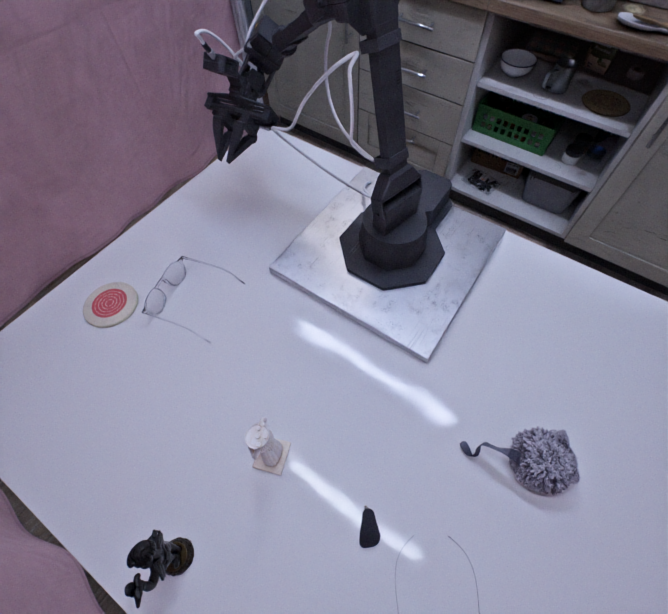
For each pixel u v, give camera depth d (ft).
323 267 2.550
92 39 2.096
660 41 3.473
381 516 1.854
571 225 5.398
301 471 1.960
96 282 2.568
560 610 1.667
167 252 2.695
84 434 2.061
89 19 2.044
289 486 1.925
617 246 5.187
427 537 1.809
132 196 2.743
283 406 2.132
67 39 1.991
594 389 2.170
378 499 1.892
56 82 2.050
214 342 2.336
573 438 2.034
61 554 1.724
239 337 2.352
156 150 2.750
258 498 1.898
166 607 1.681
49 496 1.908
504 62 4.680
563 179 5.065
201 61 2.697
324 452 2.006
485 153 6.145
